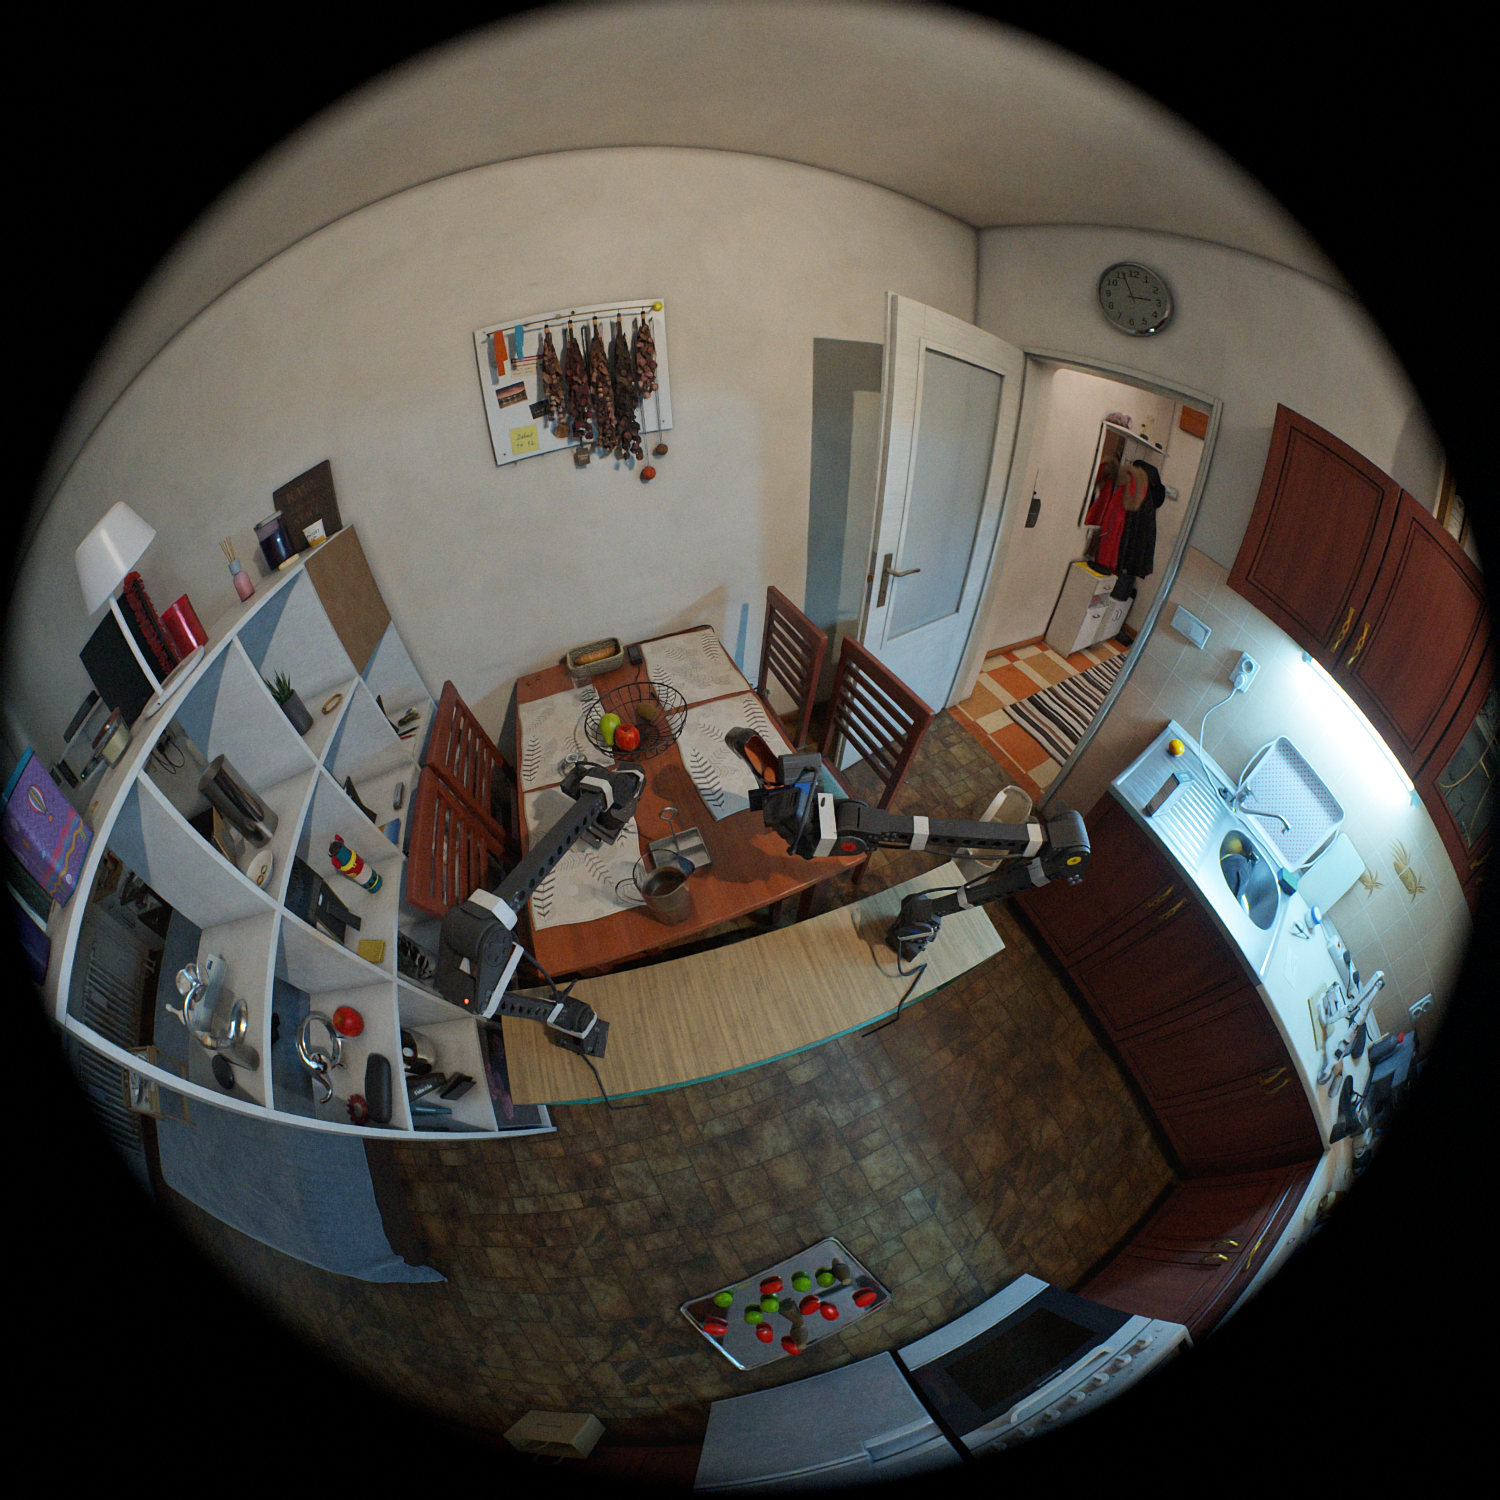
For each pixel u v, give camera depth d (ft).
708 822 3.454
